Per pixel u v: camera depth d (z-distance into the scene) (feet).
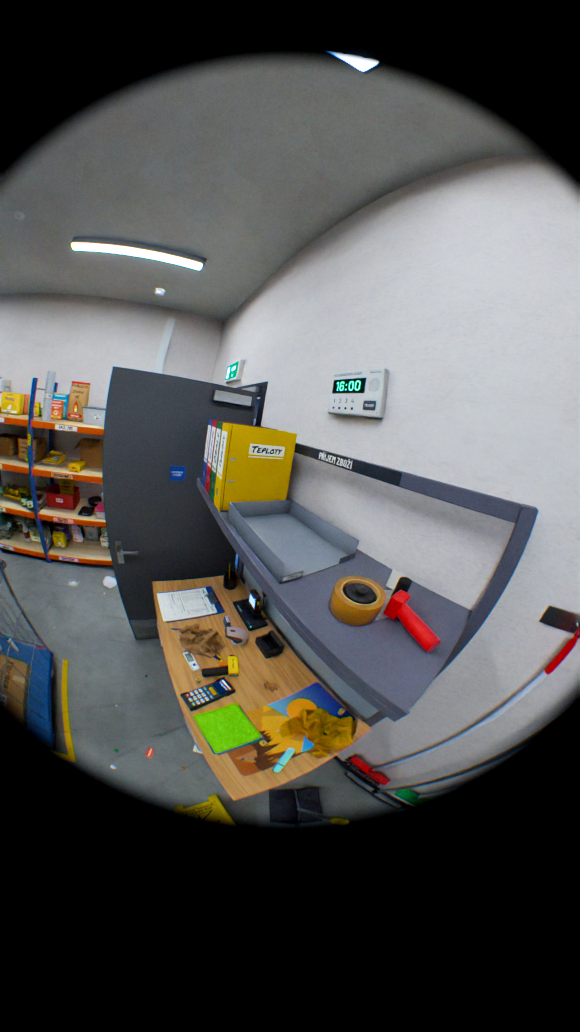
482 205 0.746
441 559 1.400
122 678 2.022
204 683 1.504
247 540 1.852
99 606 3.841
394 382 2.037
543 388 0.821
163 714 1.554
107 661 2.260
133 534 3.447
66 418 5.424
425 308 1.693
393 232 1.880
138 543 3.512
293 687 1.665
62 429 4.489
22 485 4.629
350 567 1.676
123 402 3.127
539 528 0.759
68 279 3.794
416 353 1.819
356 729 0.904
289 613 1.068
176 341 7.826
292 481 3.354
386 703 0.407
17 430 4.390
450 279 1.400
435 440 1.638
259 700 1.401
